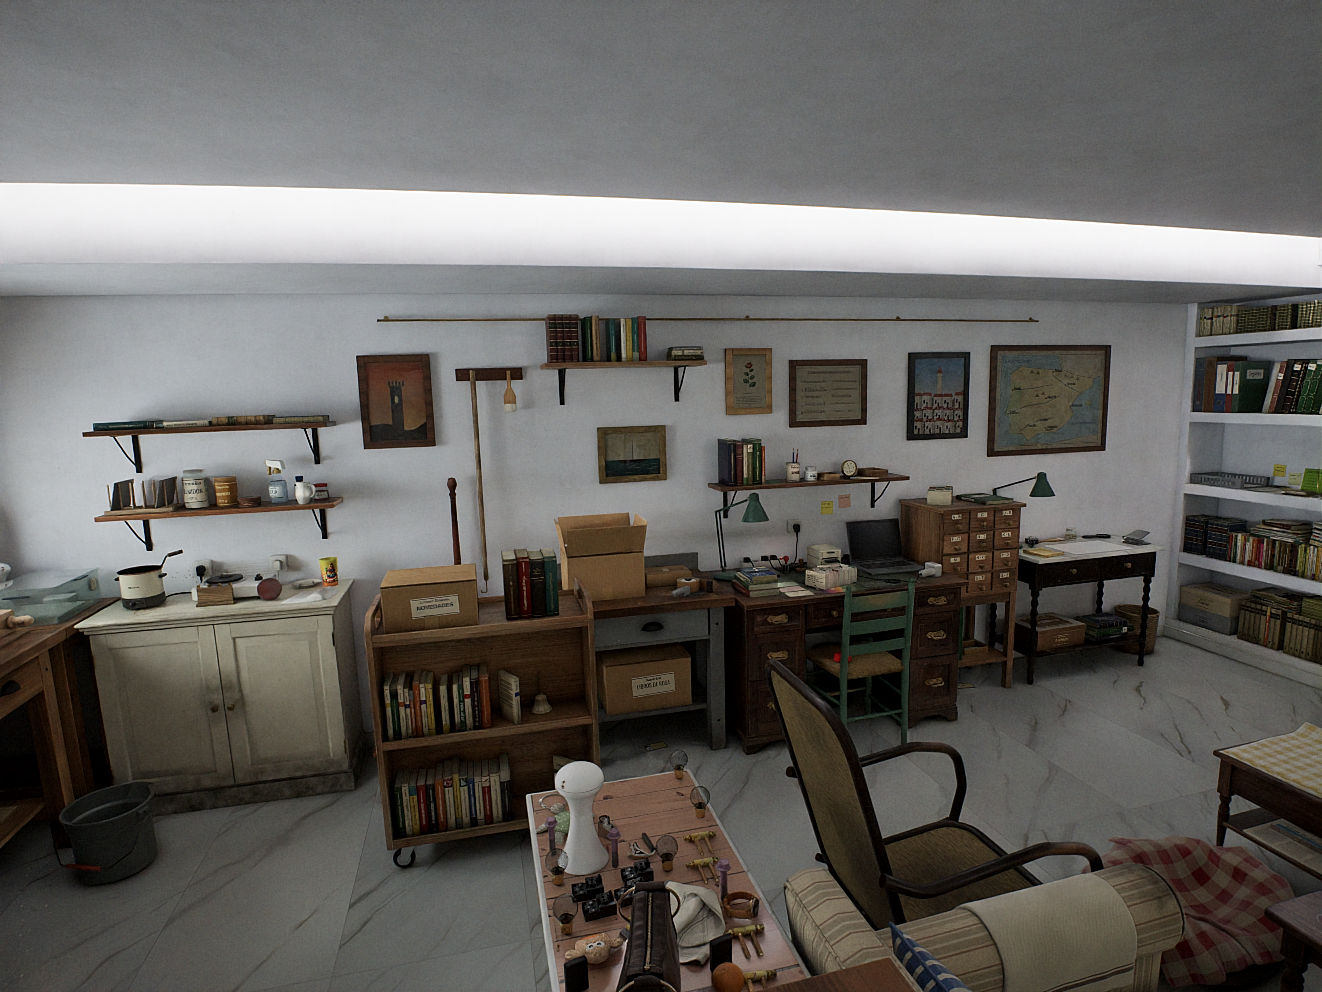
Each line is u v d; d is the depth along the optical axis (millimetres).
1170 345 4585
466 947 2265
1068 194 2684
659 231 2895
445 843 2815
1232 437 4669
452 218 2693
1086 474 4550
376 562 3530
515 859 2708
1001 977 1362
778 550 4071
